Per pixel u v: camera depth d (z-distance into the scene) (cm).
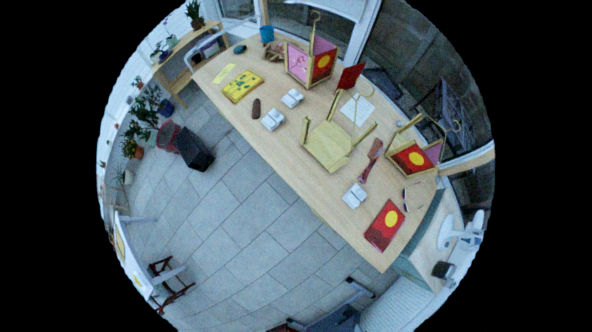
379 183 53.5
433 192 52.9
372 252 48.4
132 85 70.9
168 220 122.4
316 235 125.1
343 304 104.3
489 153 14.0
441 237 44.4
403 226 50.2
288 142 55.8
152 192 127.2
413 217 50.8
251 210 128.2
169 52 73.5
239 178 133.1
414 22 55.4
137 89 91.2
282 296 112.1
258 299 110.3
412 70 123.8
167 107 131.6
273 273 117.4
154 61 71.1
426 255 44.9
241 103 58.8
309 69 47.6
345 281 115.7
